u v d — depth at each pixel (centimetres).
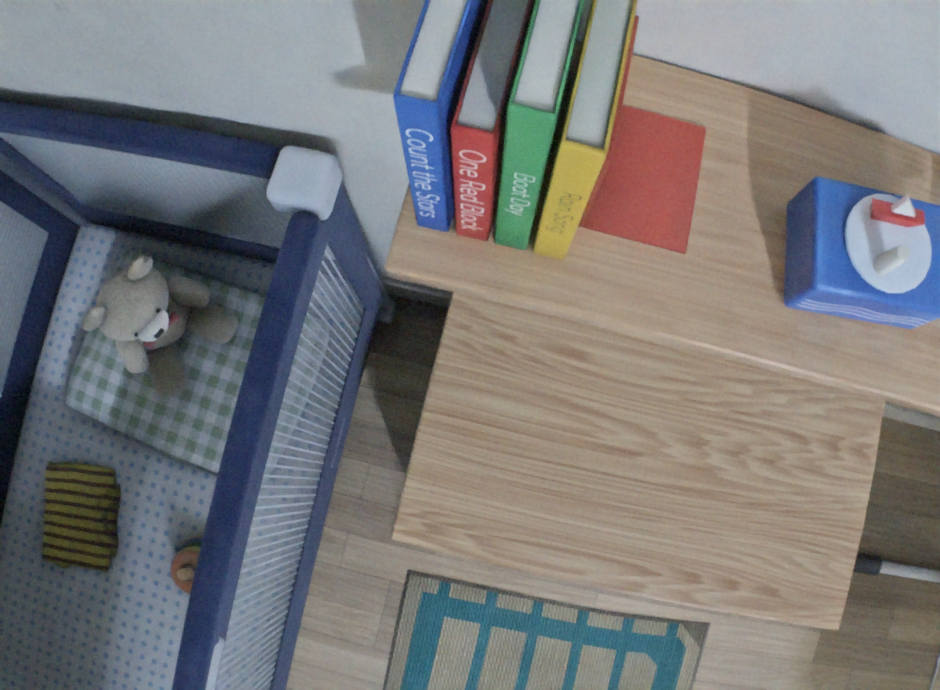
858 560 147.0
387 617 149.0
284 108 82.7
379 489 153.1
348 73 71.6
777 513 109.3
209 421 126.4
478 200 46.5
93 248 140.0
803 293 49.4
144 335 107.5
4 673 126.5
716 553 108.4
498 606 149.1
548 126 34.8
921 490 153.1
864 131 56.0
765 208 54.8
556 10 35.2
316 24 63.4
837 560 108.1
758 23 48.6
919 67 46.5
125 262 130.7
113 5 64.8
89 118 86.4
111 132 86.0
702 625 148.5
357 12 60.3
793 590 107.4
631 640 148.0
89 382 125.4
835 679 146.6
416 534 108.7
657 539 108.7
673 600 107.3
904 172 55.5
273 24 64.6
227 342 128.8
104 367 125.5
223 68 75.3
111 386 125.3
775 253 54.3
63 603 129.2
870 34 45.2
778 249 54.3
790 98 56.5
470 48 40.6
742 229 54.5
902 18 42.3
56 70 82.1
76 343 137.0
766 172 55.3
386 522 152.0
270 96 80.2
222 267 139.4
